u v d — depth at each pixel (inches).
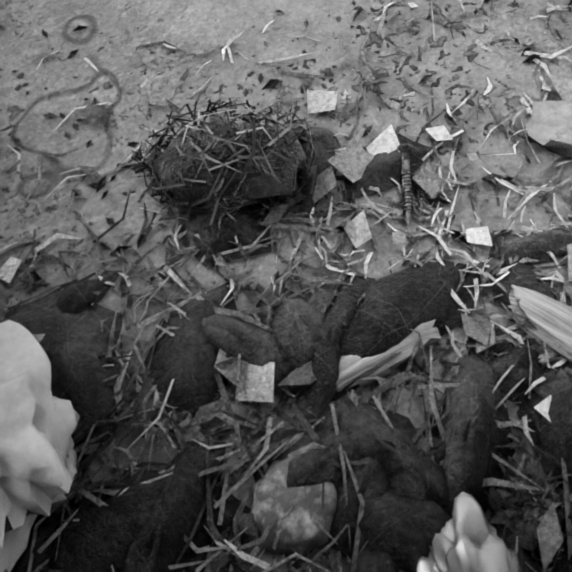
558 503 12.20
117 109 17.13
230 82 17.54
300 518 11.96
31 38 18.47
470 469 12.06
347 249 14.97
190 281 14.63
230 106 15.97
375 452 12.41
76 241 15.19
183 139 15.18
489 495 12.12
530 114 16.86
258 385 13.23
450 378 13.45
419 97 17.19
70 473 12.27
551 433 12.64
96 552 11.71
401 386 13.14
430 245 14.99
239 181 14.97
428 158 16.21
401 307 13.83
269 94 17.31
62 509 12.39
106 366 13.61
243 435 12.69
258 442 12.79
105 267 14.75
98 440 12.91
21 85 17.60
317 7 18.95
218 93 17.35
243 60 17.94
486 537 11.27
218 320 13.78
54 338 13.61
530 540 11.83
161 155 15.81
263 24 18.63
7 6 19.13
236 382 13.26
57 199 15.77
